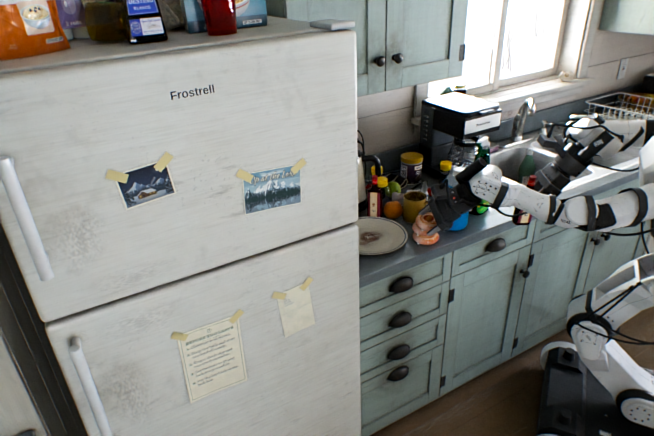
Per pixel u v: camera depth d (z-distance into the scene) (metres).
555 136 2.449
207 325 1.092
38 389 1.097
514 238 1.841
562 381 1.942
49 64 0.806
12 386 0.977
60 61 0.818
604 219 1.241
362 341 1.640
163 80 0.841
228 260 1.053
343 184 1.125
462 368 2.031
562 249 2.045
